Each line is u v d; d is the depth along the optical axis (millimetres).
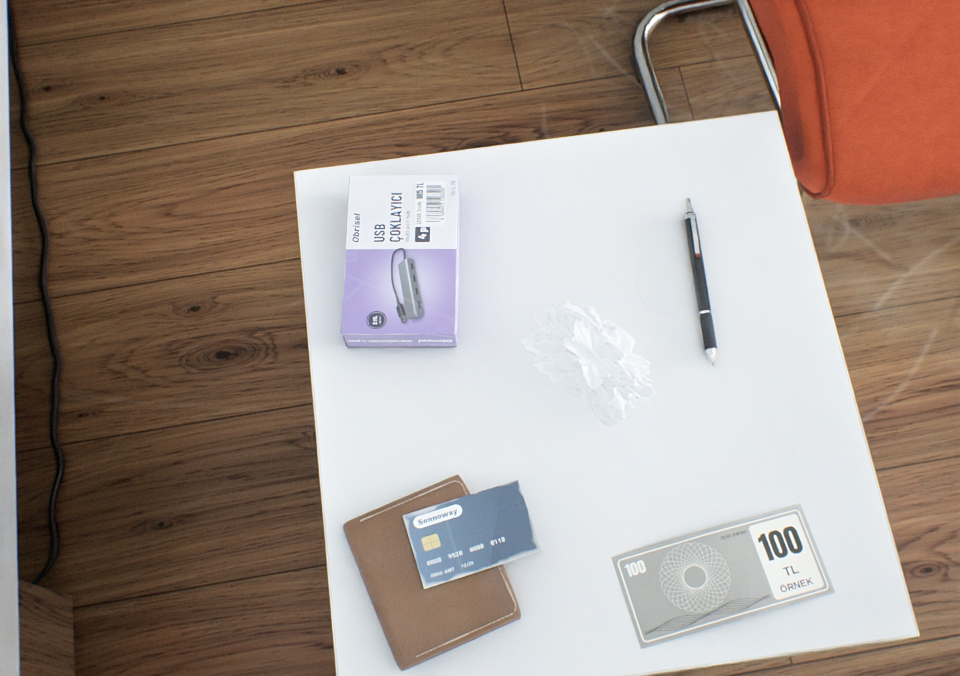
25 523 1239
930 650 1169
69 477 1257
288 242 1359
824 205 1362
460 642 738
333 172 889
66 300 1337
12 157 1411
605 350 790
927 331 1299
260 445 1266
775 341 828
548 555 774
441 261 825
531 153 891
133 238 1366
